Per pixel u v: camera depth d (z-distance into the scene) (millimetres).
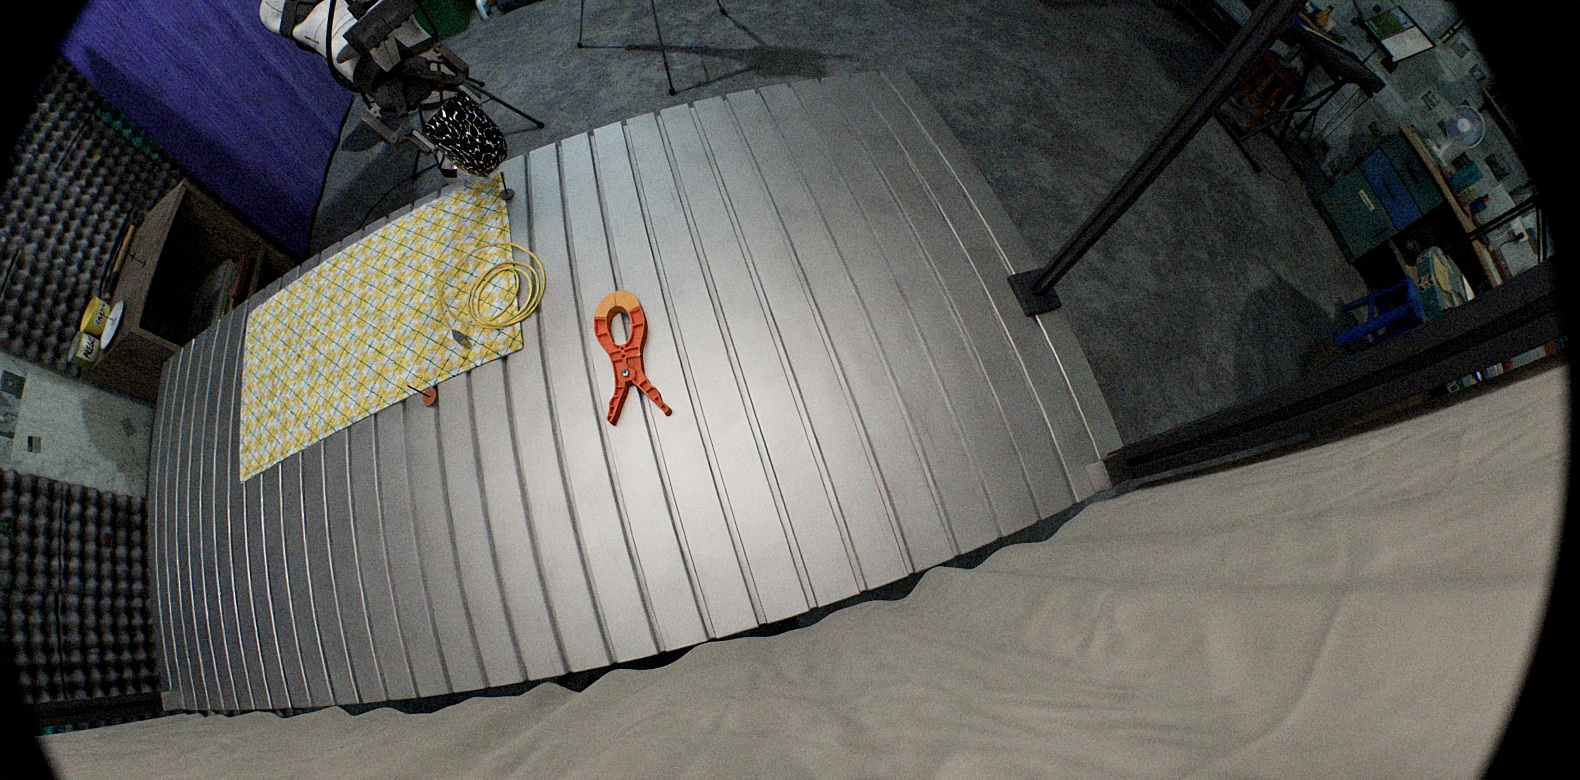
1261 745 65
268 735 292
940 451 517
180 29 609
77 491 449
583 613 470
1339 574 99
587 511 500
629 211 608
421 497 502
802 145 640
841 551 489
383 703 1047
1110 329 1369
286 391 539
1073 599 217
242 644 434
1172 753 79
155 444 518
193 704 389
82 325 487
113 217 570
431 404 532
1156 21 2072
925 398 534
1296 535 139
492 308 566
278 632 443
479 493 505
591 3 1918
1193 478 393
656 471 513
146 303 742
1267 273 1469
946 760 126
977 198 616
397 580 474
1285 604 96
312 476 507
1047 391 536
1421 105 871
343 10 303
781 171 625
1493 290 82
